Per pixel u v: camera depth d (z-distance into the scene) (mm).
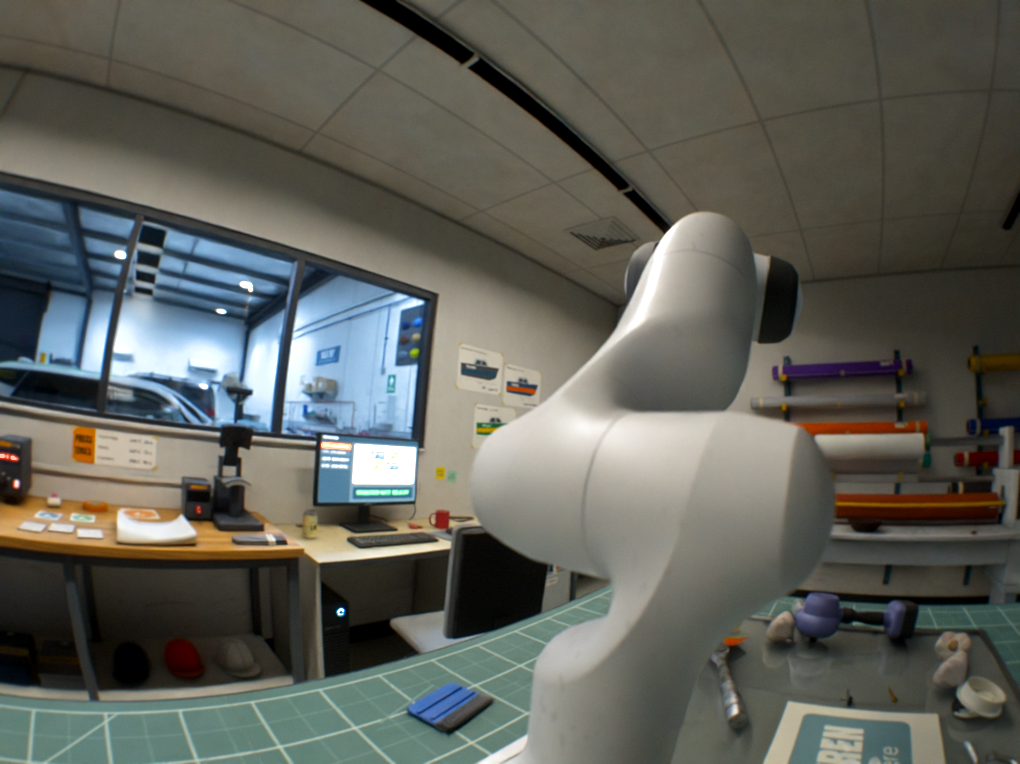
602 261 3473
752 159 1882
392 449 2336
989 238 1744
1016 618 396
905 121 1233
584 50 1383
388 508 2484
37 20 595
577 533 243
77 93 1080
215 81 1409
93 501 1234
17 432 1026
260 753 310
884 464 1758
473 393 3028
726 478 192
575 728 215
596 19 1219
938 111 1072
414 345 6931
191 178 1643
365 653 2094
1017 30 435
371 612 2330
